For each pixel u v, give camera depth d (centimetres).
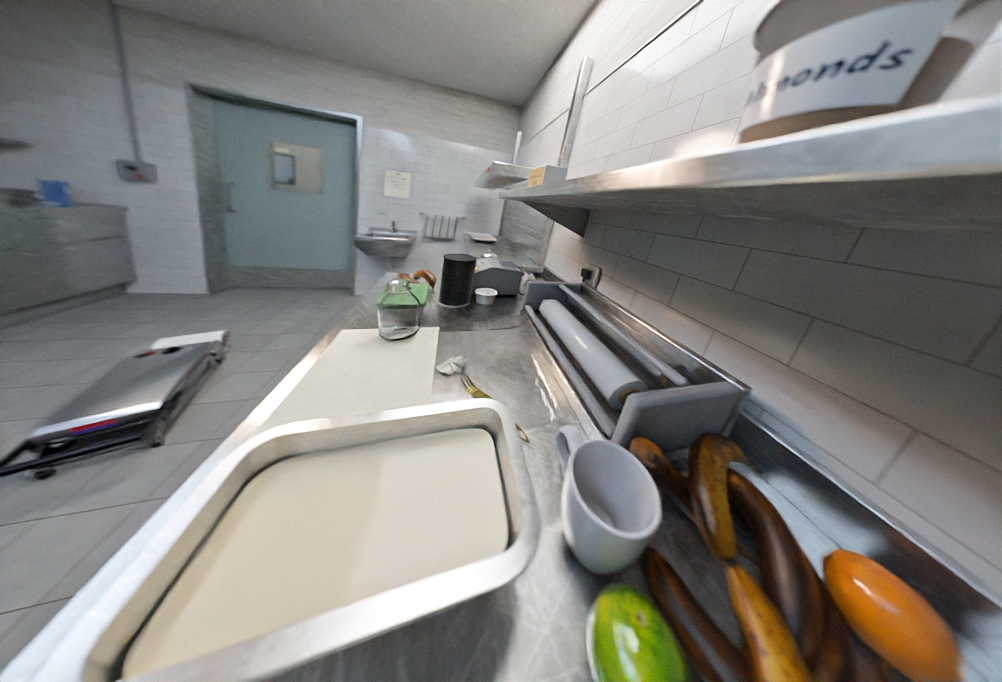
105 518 68.6
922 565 22.1
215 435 93.6
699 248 47.4
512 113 222.9
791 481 30.5
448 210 232.4
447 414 28.5
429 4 118.6
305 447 24.5
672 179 17.6
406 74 190.3
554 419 38.3
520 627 18.9
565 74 129.6
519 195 59.7
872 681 18.4
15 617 52.5
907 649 17.9
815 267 32.2
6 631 50.9
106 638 12.9
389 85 193.2
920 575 22.1
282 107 187.8
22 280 135.1
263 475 22.4
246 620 15.0
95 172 164.6
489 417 29.8
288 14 138.0
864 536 25.1
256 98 174.7
